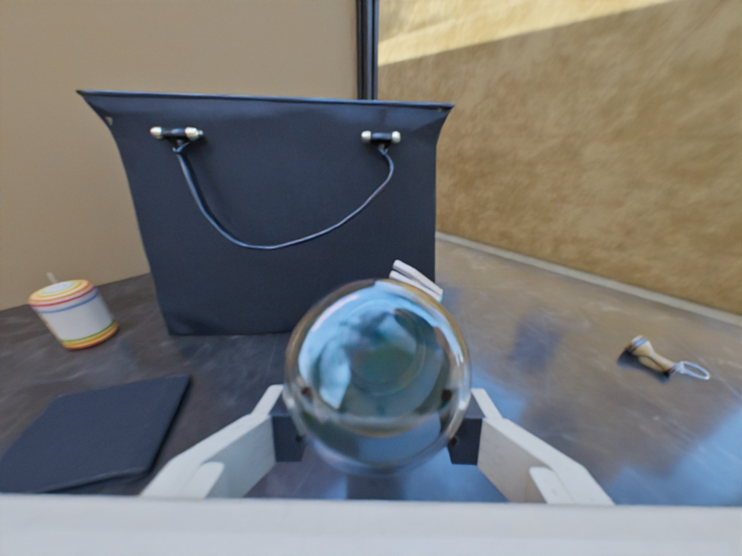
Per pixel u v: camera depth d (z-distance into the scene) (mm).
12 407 246
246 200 273
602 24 1927
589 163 2237
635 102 1941
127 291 433
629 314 399
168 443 220
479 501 188
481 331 358
